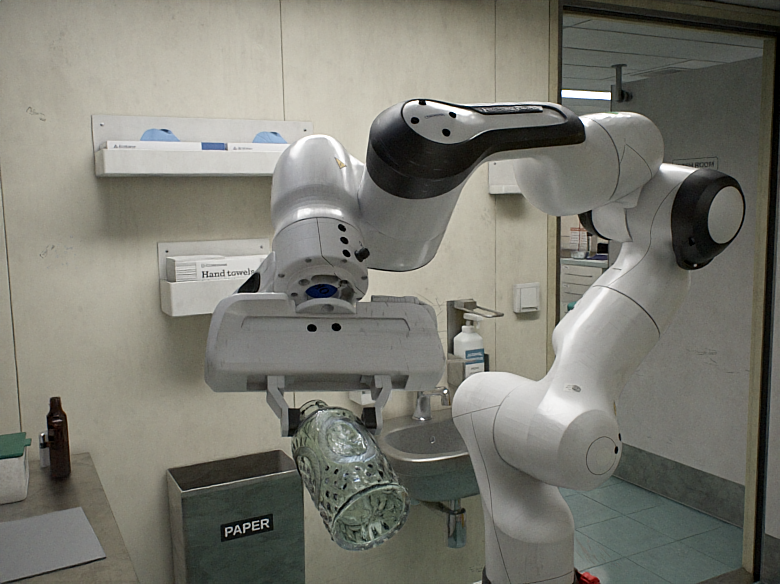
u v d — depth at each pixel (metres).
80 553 1.155
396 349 0.633
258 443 1.827
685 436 3.433
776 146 2.640
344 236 0.673
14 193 1.530
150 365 1.689
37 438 1.596
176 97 1.657
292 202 0.700
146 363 1.685
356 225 0.702
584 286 6.251
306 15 1.775
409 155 0.651
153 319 1.682
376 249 0.739
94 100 1.581
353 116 1.856
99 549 1.167
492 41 2.020
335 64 1.821
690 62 3.475
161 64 1.636
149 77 1.627
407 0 1.892
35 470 1.531
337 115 1.836
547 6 2.092
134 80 1.614
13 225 1.535
